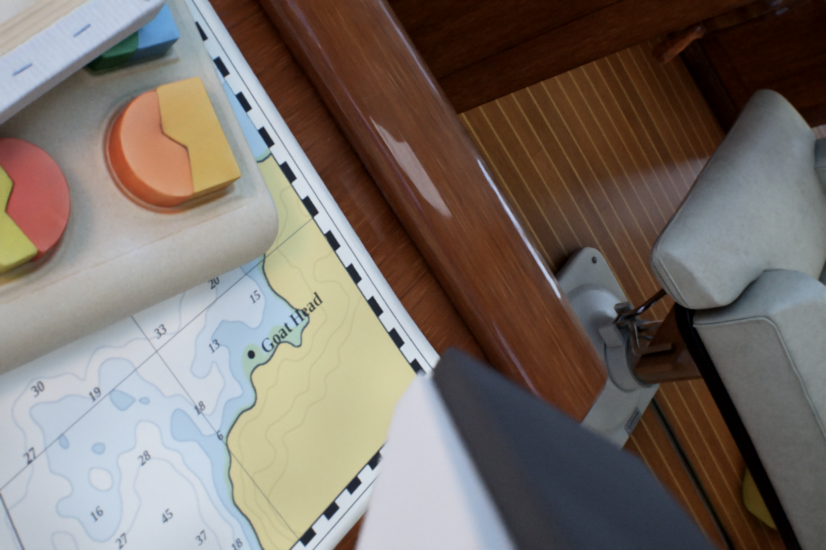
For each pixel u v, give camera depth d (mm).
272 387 441
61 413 370
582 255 1993
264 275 448
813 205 1534
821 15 2182
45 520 356
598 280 2016
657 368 1635
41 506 356
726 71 2464
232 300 434
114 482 380
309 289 464
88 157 372
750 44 2358
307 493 443
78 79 377
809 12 2196
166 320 410
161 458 397
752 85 2441
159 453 396
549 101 2066
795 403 1339
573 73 2145
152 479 392
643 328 1836
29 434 359
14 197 333
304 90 483
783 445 1405
